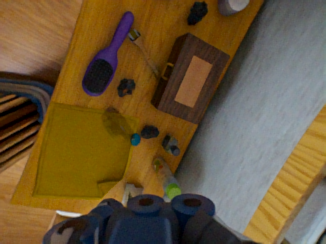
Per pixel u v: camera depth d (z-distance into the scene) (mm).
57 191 567
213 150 535
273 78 444
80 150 548
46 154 530
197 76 483
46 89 1189
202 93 500
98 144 556
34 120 1068
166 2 495
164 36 516
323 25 393
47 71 1286
